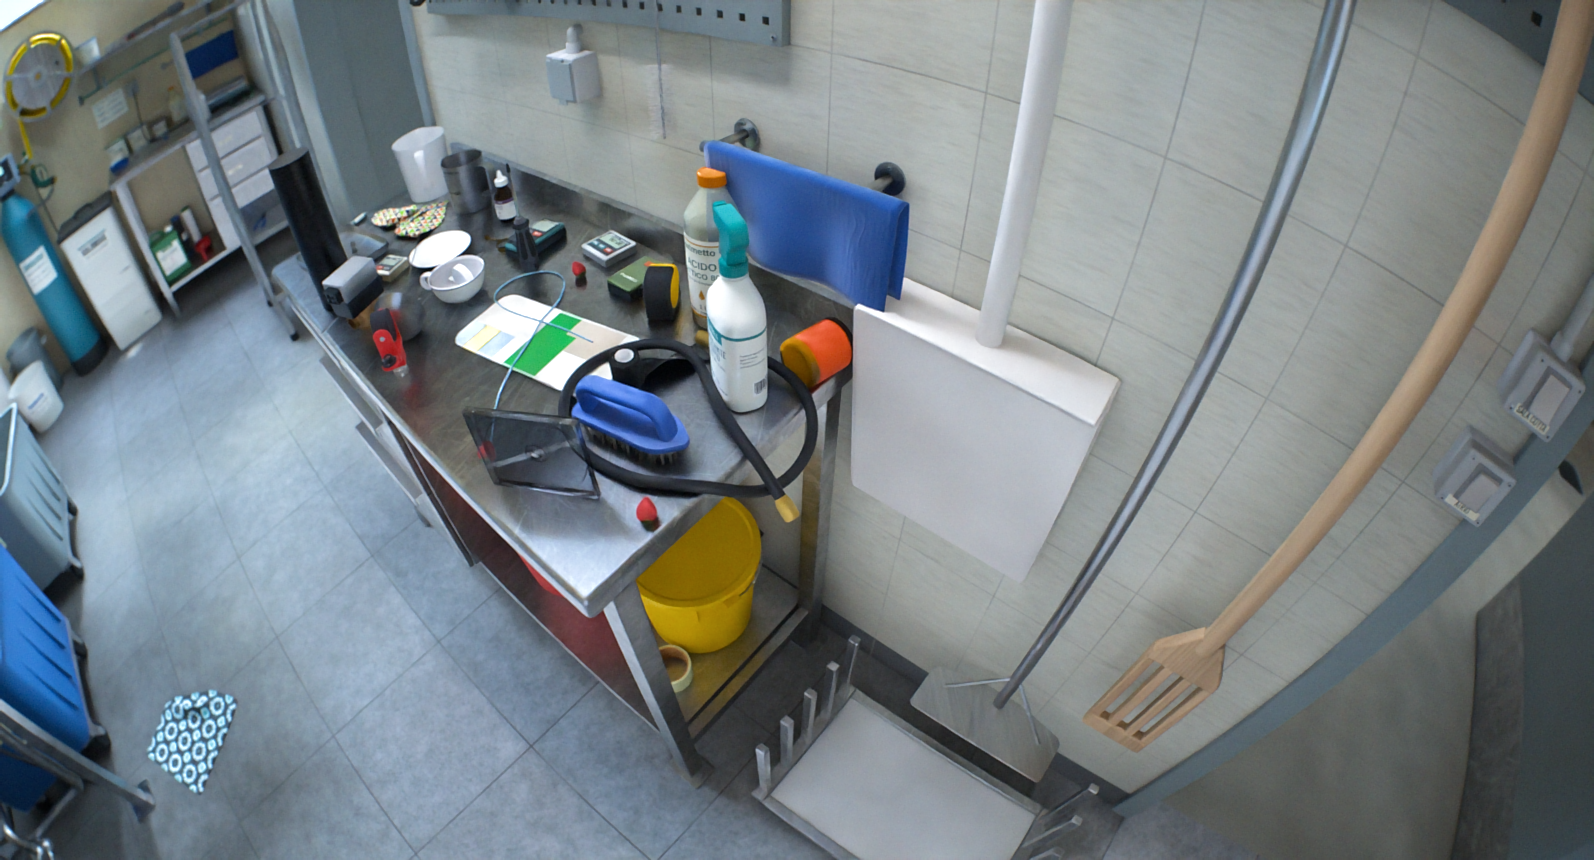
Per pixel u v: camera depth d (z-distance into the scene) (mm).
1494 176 322
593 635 1417
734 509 1349
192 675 1386
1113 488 833
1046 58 515
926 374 823
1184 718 976
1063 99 589
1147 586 883
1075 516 906
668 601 1200
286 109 2392
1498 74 272
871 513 1228
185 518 1772
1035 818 1228
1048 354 756
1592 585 862
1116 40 516
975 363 755
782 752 1252
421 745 1366
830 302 950
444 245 1181
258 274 2299
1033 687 1217
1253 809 1220
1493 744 1048
